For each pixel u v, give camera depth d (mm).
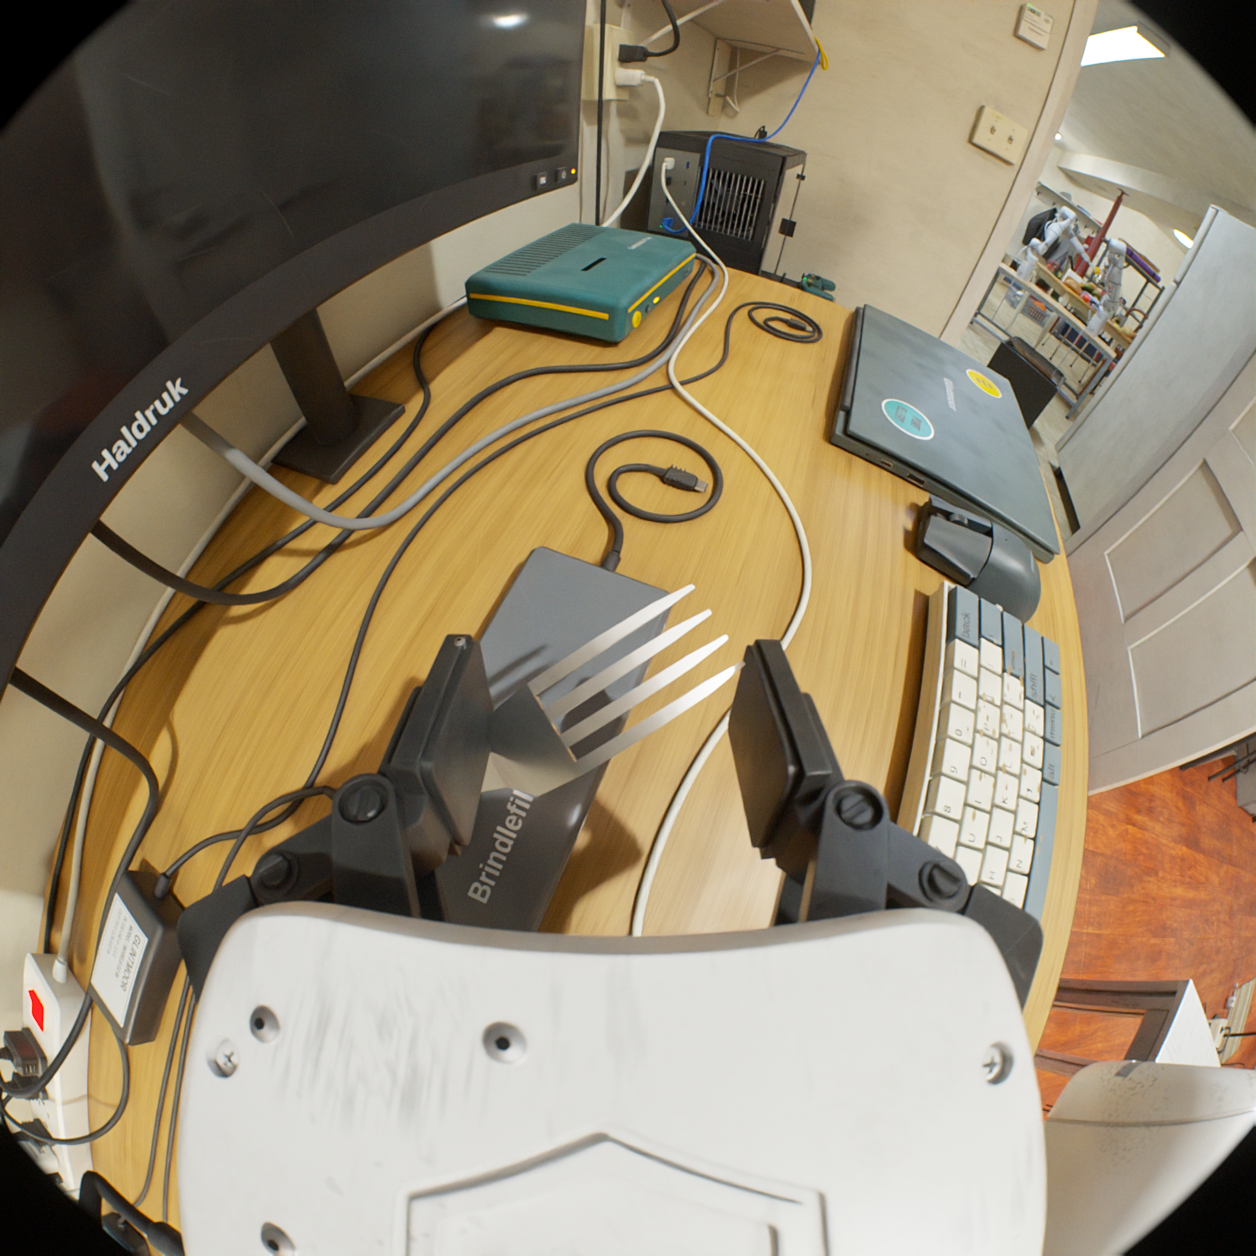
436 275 343
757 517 266
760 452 293
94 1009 78
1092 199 2058
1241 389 358
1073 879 169
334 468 255
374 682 203
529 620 198
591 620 200
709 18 297
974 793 169
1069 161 1754
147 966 96
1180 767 932
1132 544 920
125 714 173
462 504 255
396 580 230
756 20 267
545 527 251
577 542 248
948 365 374
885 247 827
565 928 163
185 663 195
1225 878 662
